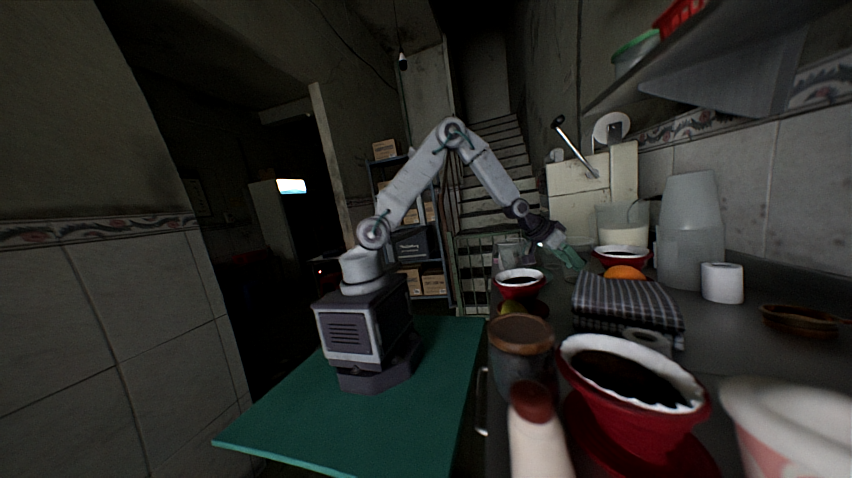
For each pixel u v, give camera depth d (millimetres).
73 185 858
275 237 4333
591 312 478
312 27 2017
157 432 968
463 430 1269
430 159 570
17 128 809
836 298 487
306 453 464
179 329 1023
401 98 3769
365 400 550
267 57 1637
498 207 3181
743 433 236
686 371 289
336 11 2385
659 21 498
